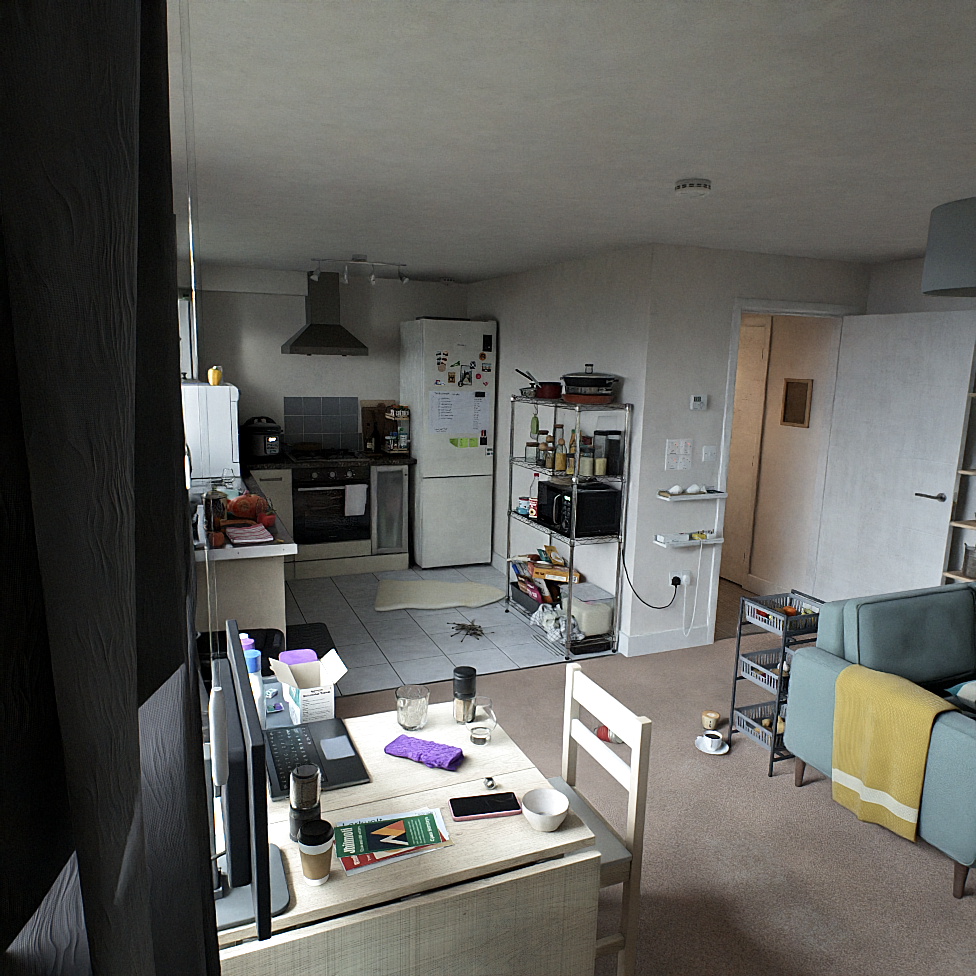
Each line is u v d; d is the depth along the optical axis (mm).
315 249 4531
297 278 5761
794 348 5182
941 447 4025
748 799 2970
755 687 4001
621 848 1961
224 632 2931
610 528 4309
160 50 533
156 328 567
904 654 2950
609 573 4532
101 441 491
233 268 5571
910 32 1405
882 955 2199
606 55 1545
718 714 3521
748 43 1470
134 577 543
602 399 4153
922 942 2253
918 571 4188
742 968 2140
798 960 2173
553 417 5104
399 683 3944
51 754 522
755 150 2206
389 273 5762
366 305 6142
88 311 469
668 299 4052
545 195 2881
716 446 4352
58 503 461
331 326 5797
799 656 2962
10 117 415
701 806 2916
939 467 4041
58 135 438
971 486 4071
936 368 4028
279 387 5989
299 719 1969
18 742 503
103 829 514
